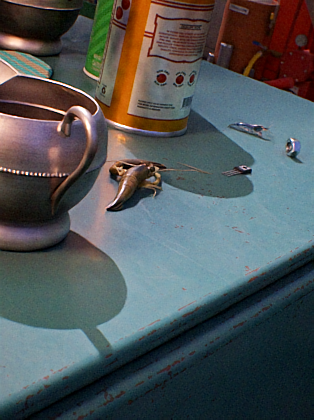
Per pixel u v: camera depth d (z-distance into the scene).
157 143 0.639
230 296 0.457
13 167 0.410
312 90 4.702
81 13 3.282
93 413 0.366
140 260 0.463
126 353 0.388
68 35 0.889
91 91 0.724
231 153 0.654
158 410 0.413
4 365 0.352
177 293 0.439
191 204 0.548
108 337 0.388
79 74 0.764
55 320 0.392
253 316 0.471
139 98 0.638
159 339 0.408
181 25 0.620
